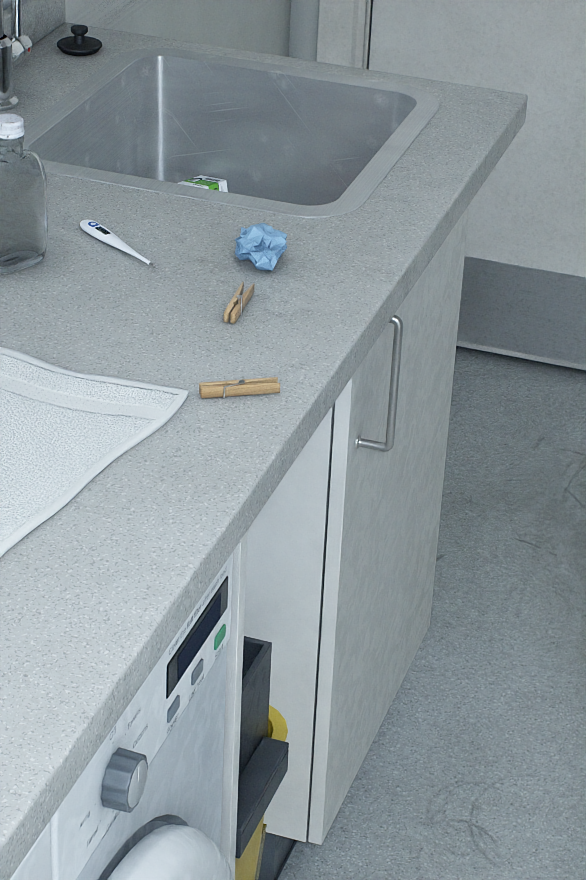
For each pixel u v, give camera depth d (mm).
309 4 3655
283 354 1866
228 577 1757
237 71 2531
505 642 3058
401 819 2698
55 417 1739
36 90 2431
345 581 2332
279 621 2352
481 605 3141
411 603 2746
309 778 2451
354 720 2538
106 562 1555
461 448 3560
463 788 2758
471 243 3768
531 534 3325
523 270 3758
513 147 3651
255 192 2597
